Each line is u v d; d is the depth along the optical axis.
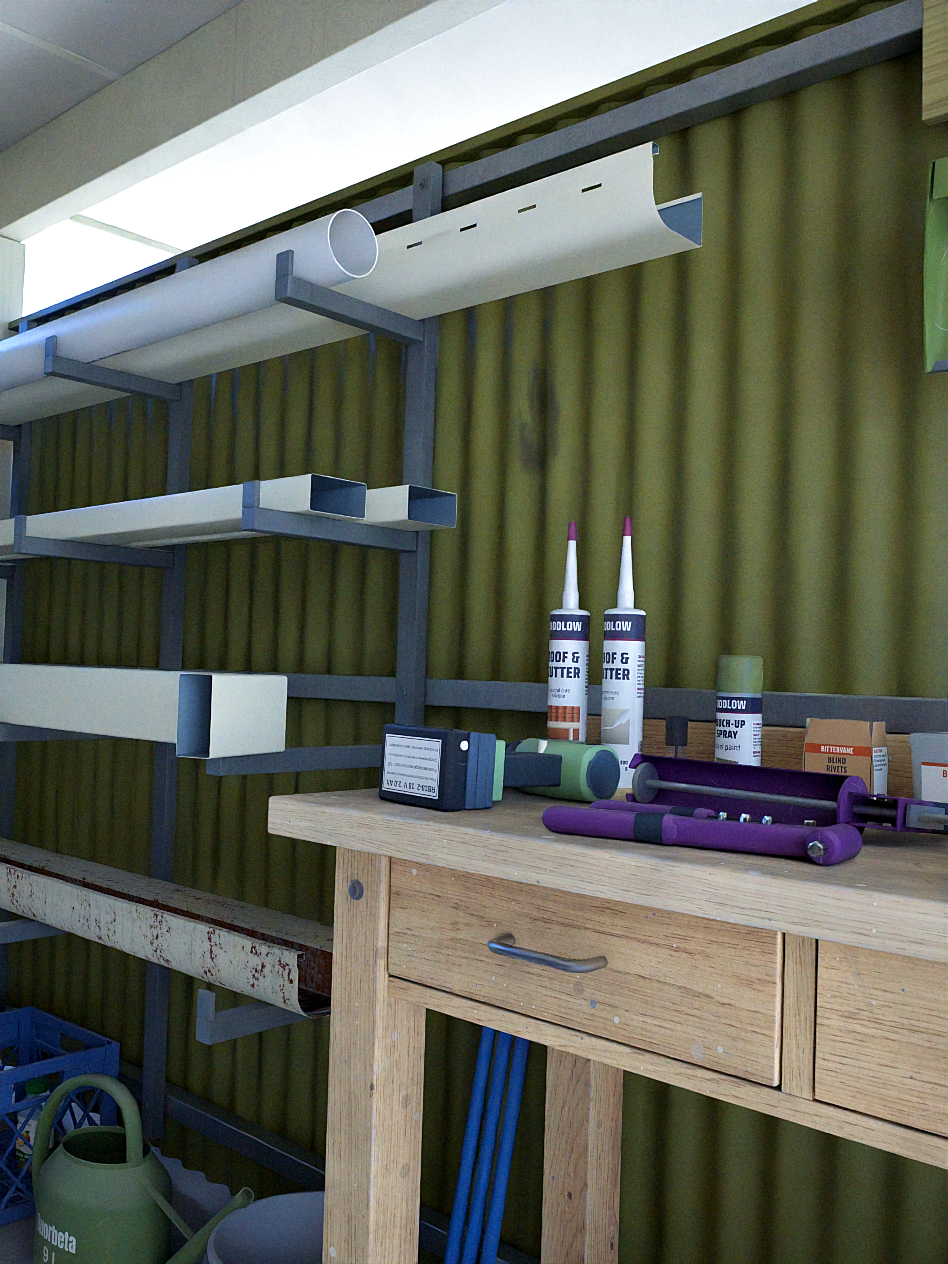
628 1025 0.910
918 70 1.287
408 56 2.192
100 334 1.886
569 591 1.415
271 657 2.053
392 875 1.100
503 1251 1.574
